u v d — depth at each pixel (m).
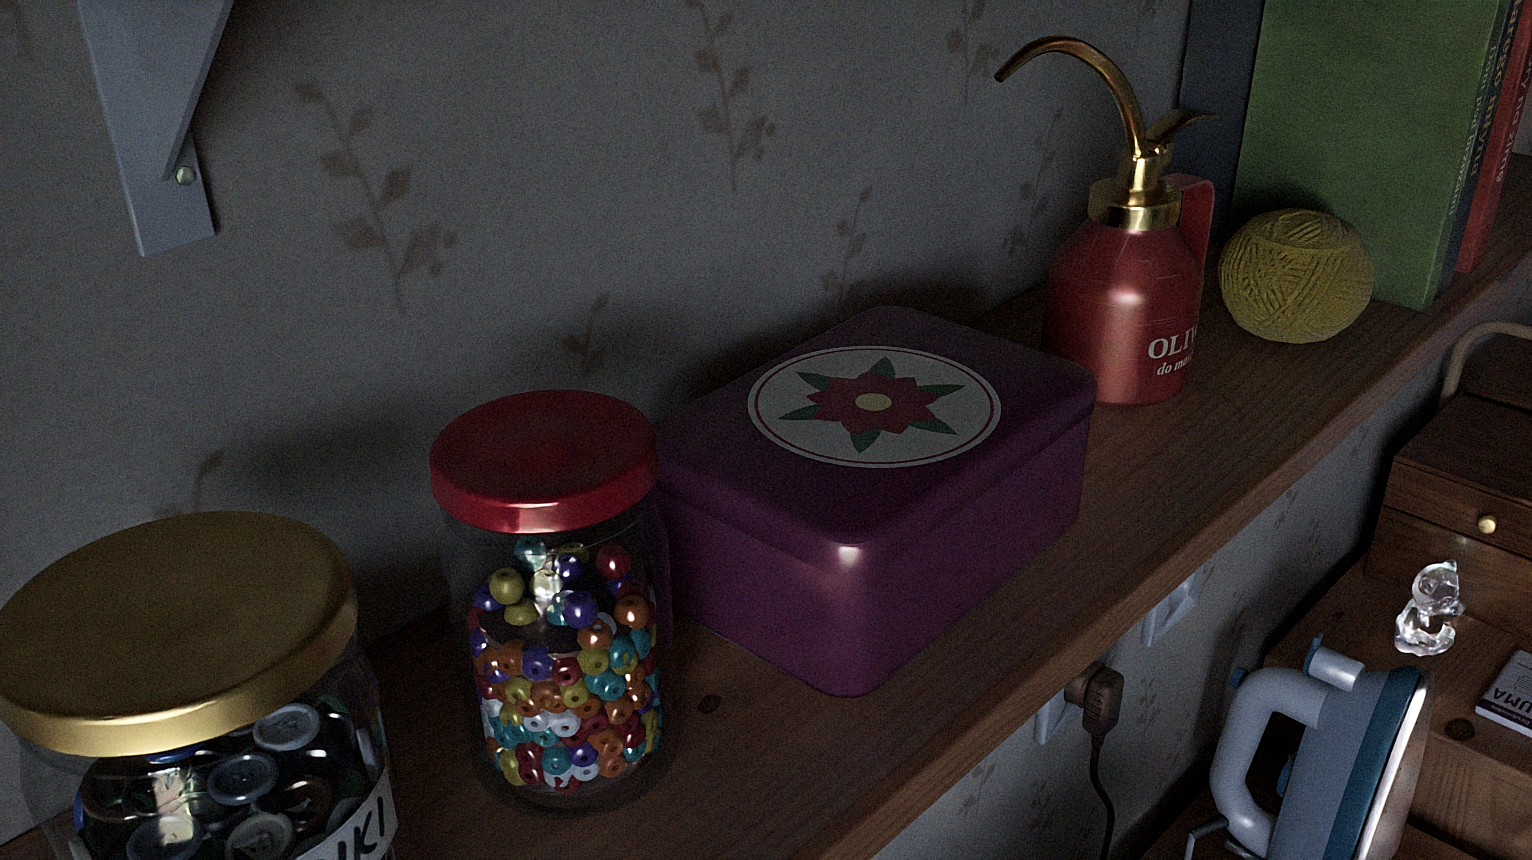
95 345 0.387
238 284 0.413
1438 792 1.222
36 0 0.346
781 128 0.569
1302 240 0.662
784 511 0.445
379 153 0.434
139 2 0.346
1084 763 1.088
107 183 0.375
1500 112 0.728
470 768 0.442
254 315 0.421
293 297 0.429
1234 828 1.171
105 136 0.370
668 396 0.574
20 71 0.349
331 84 0.413
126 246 0.384
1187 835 1.201
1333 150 0.729
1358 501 1.419
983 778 0.951
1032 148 0.718
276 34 0.395
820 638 0.455
